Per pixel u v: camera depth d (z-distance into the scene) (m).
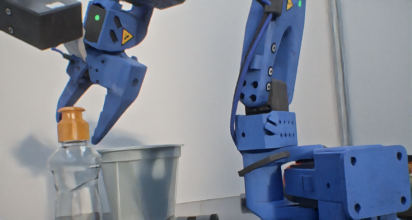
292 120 0.342
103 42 0.395
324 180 0.270
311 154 0.310
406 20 0.854
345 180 0.248
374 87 0.945
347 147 0.262
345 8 1.015
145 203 0.641
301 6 0.339
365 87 0.970
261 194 0.328
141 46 0.851
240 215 0.647
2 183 0.738
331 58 1.037
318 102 1.013
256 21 0.309
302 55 1.003
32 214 0.754
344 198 0.249
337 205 0.260
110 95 0.422
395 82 0.890
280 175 0.333
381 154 0.260
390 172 0.262
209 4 0.916
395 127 0.897
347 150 0.250
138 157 0.629
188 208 0.775
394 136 0.901
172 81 0.872
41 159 0.765
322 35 1.030
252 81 0.311
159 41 0.866
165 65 0.868
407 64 0.859
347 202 0.247
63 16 0.343
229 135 0.916
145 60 0.852
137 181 0.636
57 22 0.340
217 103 0.909
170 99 0.868
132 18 0.411
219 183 0.900
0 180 0.737
